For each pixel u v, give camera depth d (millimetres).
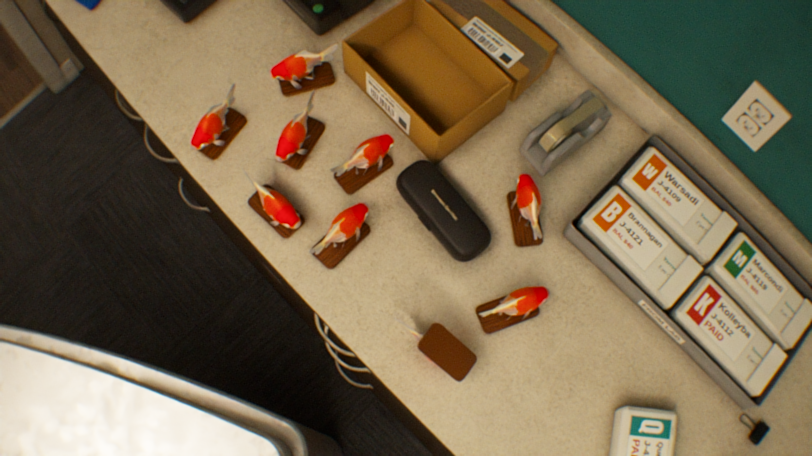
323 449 1200
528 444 941
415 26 1142
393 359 974
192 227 1964
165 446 852
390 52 1125
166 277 1914
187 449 852
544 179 1068
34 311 1862
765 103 856
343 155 1069
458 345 913
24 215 1955
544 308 1004
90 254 1926
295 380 1840
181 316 1881
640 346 990
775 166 929
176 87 1099
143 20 1141
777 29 756
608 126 1103
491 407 957
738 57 847
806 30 718
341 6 1102
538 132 1031
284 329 1882
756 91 855
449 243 986
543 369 976
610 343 991
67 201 1975
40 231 1941
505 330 992
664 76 1000
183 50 1122
